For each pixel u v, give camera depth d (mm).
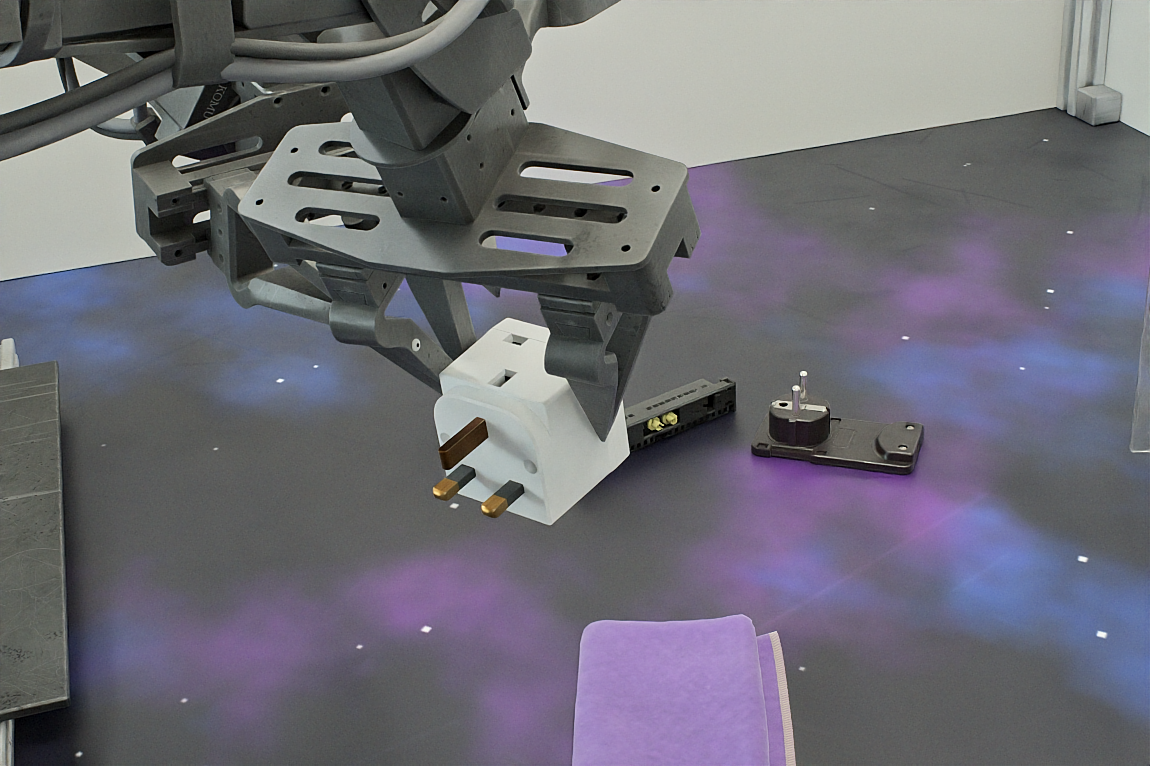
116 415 1075
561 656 818
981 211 1294
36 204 1269
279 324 1185
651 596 858
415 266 500
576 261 483
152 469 1009
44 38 366
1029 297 1150
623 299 493
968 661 795
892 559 875
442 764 751
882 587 853
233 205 633
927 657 799
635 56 1360
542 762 748
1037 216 1278
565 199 501
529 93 1347
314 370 1116
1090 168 1361
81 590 896
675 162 498
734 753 729
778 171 1399
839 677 790
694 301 1178
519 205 527
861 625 825
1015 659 794
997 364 1064
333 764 756
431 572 891
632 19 1345
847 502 928
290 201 536
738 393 1051
